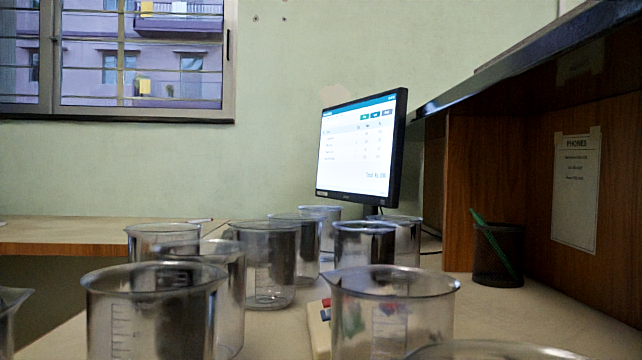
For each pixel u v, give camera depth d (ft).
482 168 2.757
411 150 5.439
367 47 5.404
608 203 2.003
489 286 2.428
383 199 3.379
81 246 3.504
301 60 5.388
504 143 2.758
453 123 2.748
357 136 3.841
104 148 5.351
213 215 5.397
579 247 2.209
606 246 2.010
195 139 5.375
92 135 5.345
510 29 5.441
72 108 5.820
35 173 5.337
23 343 5.267
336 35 5.392
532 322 1.862
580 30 1.221
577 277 2.224
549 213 2.499
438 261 3.092
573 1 5.453
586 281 2.151
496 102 2.246
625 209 1.894
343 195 4.000
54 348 1.495
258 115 5.388
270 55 5.378
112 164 5.357
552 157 2.481
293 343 1.582
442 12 5.418
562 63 1.431
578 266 2.218
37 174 5.338
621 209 1.918
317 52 5.391
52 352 1.463
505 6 5.434
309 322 1.637
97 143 5.348
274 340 1.606
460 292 2.304
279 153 5.402
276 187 5.409
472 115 2.751
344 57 5.399
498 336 1.694
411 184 5.447
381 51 5.409
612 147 1.984
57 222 4.710
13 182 5.333
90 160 5.350
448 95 2.413
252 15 5.364
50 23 5.714
